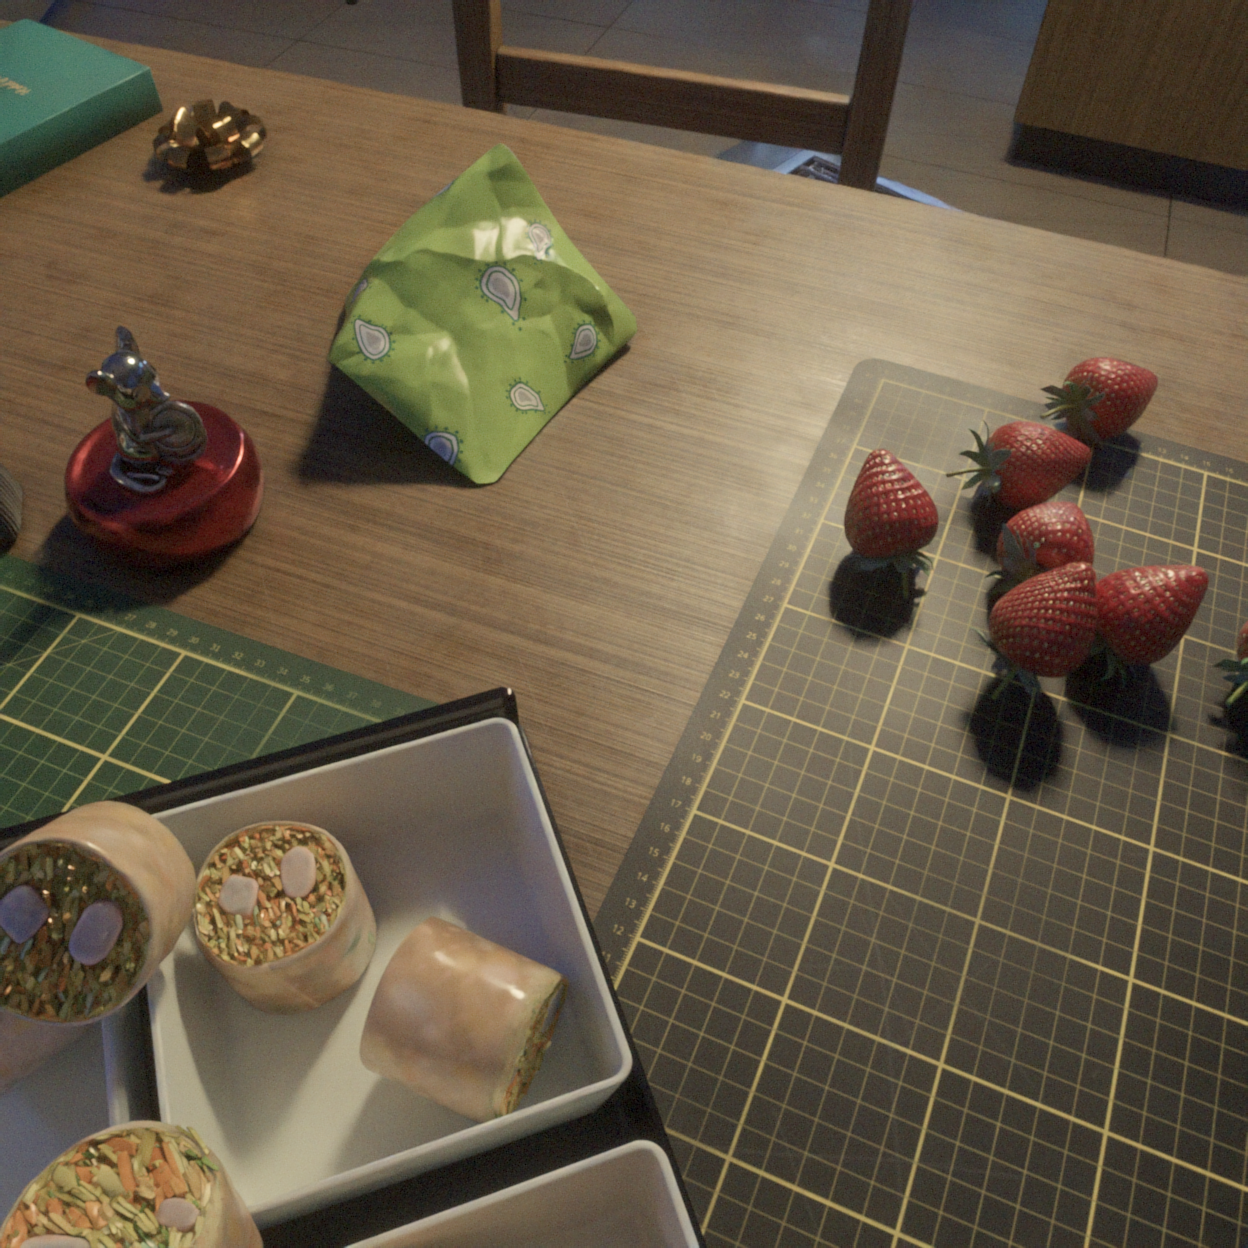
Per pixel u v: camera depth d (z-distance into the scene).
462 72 0.998
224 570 0.442
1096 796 0.380
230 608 0.430
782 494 0.471
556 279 0.497
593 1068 0.316
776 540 0.451
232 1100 0.310
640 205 0.606
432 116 0.665
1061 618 0.372
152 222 0.593
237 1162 0.299
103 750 0.386
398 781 0.343
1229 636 0.423
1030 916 0.353
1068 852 0.367
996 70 2.308
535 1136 0.308
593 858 0.367
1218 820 0.374
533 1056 0.304
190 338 0.532
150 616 0.423
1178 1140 0.311
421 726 0.338
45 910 0.250
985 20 2.459
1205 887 0.359
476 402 0.471
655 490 0.471
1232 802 0.379
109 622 0.421
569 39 2.371
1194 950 0.346
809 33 2.402
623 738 0.395
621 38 2.373
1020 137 2.049
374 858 0.358
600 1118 0.312
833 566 0.443
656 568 0.444
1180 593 0.385
